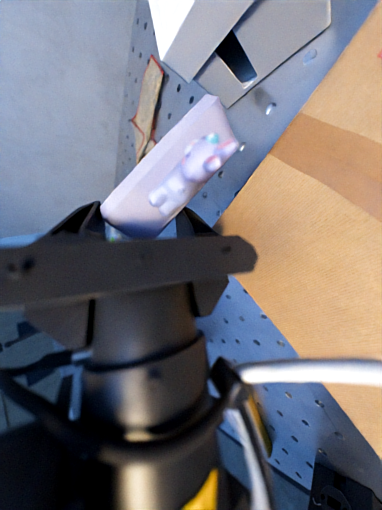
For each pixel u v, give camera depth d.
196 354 0.055
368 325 0.087
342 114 0.075
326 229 0.094
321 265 0.100
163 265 0.050
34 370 0.058
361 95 0.067
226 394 0.053
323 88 0.077
